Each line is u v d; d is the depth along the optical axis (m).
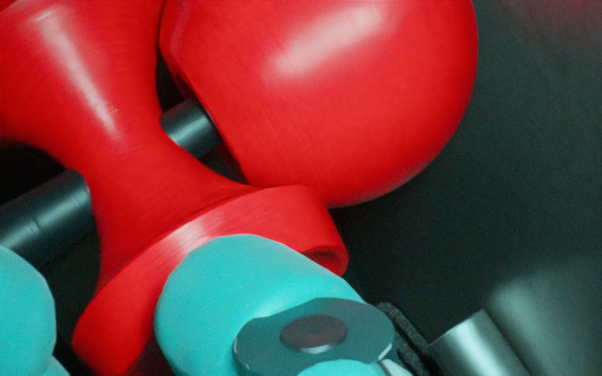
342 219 0.437
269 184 0.161
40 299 0.106
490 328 0.290
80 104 0.161
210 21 0.150
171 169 0.156
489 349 0.286
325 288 0.103
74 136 0.161
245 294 0.101
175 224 0.140
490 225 0.244
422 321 0.405
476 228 0.257
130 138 0.159
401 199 0.314
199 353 0.103
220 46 0.149
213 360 0.100
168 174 0.155
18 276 0.104
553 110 0.171
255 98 0.149
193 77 0.154
